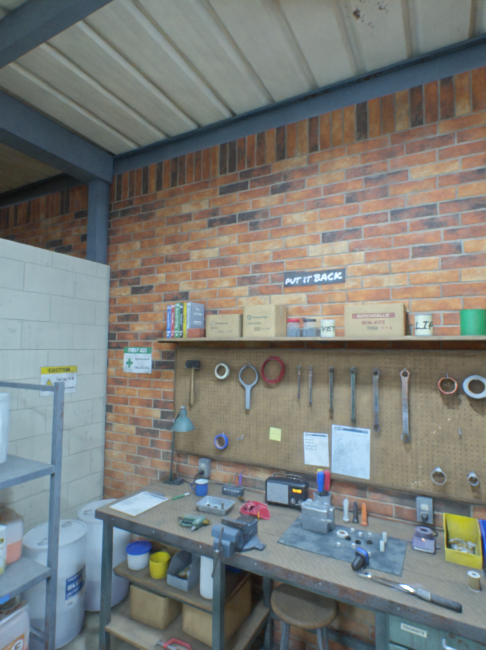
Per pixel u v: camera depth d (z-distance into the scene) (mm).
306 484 2191
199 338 2455
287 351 2384
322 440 2241
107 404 3150
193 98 2525
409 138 2138
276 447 2380
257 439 2446
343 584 1499
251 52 2128
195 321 2618
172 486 2541
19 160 3386
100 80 2361
